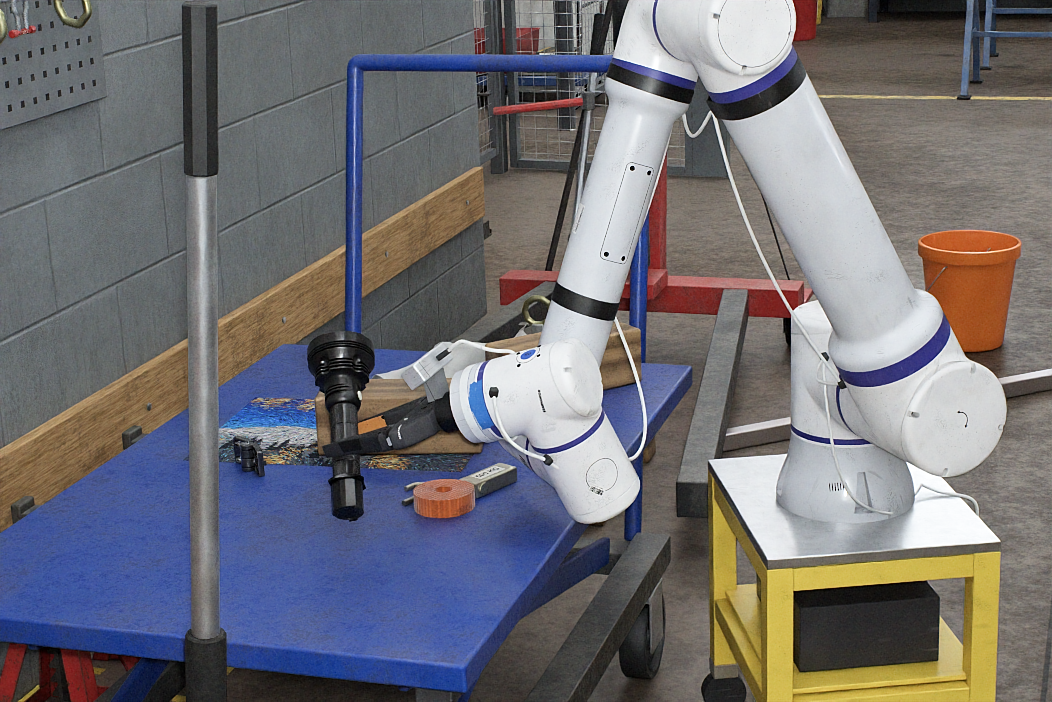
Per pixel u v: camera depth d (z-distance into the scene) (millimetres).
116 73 3362
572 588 3521
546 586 2741
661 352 4972
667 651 3248
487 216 6663
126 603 2251
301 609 2214
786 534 2621
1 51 2981
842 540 2593
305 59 4132
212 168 1758
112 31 3342
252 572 2327
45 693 3145
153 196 3514
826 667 2668
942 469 2455
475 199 5189
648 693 3100
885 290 2380
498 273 5862
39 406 3176
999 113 8285
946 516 2662
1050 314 5178
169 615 2212
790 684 2597
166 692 2751
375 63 3253
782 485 2745
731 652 2982
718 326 4502
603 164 2384
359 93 3273
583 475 2304
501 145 7363
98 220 3329
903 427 2426
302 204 4156
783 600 2559
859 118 8301
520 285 4981
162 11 3511
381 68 3255
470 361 3016
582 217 2401
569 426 2275
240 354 3839
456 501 2475
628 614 2922
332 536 2431
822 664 2666
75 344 3276
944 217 6369
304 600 2239
